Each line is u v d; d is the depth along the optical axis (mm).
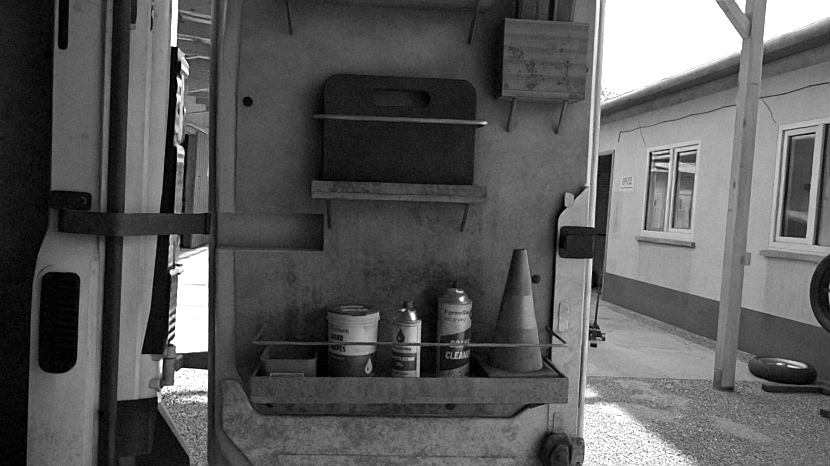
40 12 1237
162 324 1264
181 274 8850
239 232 1316
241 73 1221
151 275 1253
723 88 6497
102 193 1158
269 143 1236
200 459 2740
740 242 4410
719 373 4462
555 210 1297
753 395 4407
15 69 1236
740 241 4409
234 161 1237
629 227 8370
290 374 1155
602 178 11102
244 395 1266
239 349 1264
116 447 1235
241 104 1225
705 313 6575
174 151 1265
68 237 1157
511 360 1195
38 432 1145
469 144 1234
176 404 3427
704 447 3290
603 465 2961
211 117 1301
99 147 1159
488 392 1165
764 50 5230
